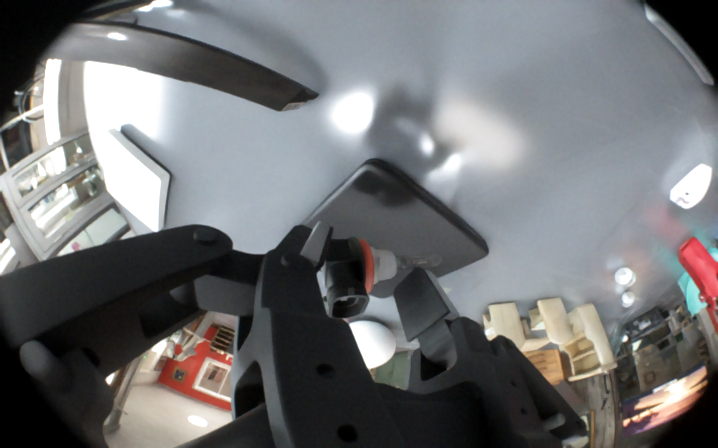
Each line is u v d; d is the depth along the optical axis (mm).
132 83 92
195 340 2348
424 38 79
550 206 145
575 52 56
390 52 89
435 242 169
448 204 162
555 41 57
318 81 107
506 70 84
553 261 190
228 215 205
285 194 176
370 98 113
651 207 112
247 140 142
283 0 60
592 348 191
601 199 128
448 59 87
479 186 146
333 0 62
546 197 141
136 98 105
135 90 99
